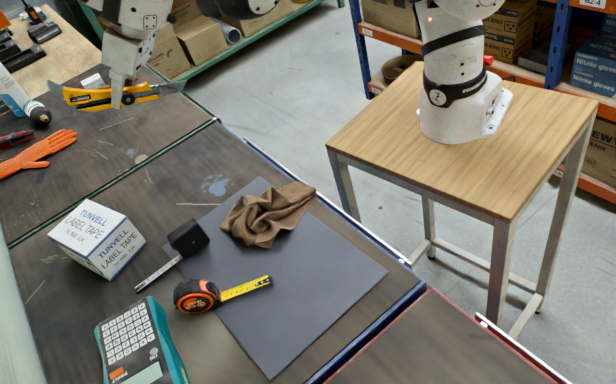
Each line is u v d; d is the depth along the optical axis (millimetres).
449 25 816
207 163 1031
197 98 3154
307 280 741
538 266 1679
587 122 938
